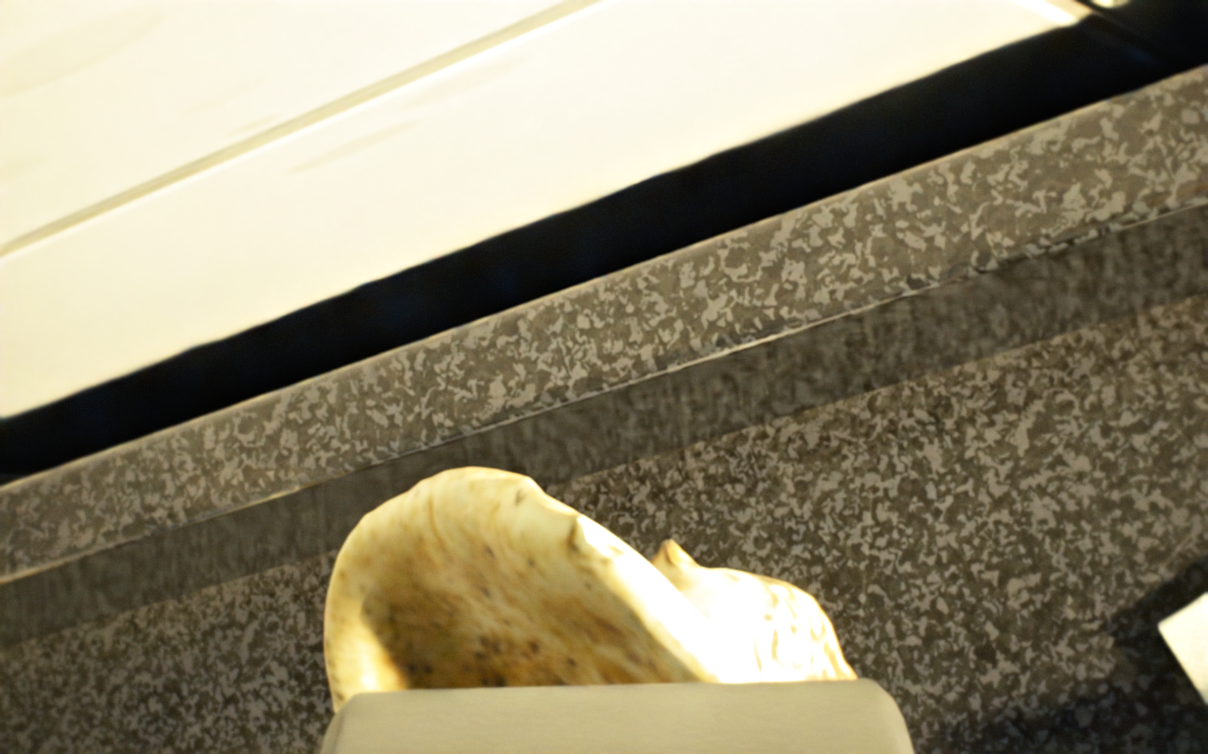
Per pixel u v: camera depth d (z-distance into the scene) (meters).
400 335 0.498
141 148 0.347
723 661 0.231
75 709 0.566
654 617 0.232
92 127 0.334
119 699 0.558
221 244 0.405
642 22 0.335
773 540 0.461
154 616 0.553
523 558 0.242
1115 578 0.421
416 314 0.482
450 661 0.265
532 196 0.412
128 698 0.556
